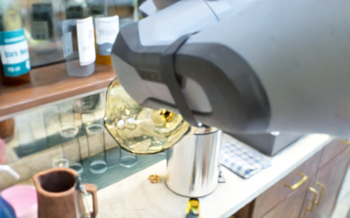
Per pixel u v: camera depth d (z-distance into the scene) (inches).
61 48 38.81
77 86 32.75
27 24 35.18
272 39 6.25
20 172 40.31
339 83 5.33
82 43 33.17
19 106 29.15
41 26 36.29
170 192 40.07
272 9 6.39
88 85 33.24
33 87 32.26
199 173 37.71
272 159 46.82
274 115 6.94
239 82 6.73
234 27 7.06
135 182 41.57
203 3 13.23
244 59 6.67
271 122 7.14
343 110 5.60
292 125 6.95
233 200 39.06
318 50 5.51
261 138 47.38
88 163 44.49
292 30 5.91
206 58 7.26
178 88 8.73
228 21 7.48
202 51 7.49
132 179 42.08
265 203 46.57
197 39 8.28
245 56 6.69
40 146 41.50
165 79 8.93
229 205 38.28
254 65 6.60
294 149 49.26
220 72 6.94
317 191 62.19
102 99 45.40
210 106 8.09
